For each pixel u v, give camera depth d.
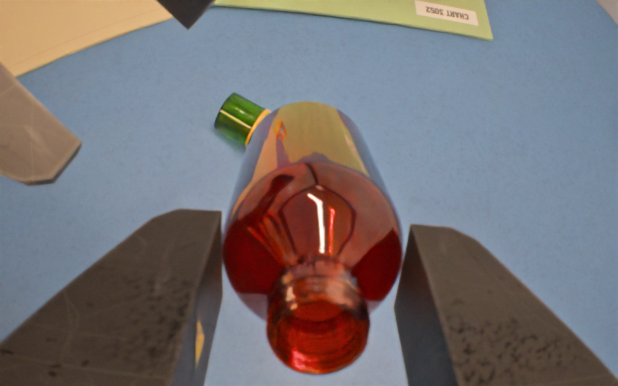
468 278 0.101
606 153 0.486
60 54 0.418
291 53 0.459
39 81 0.411
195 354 0.091
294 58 0.457
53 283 0.359
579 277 0.432
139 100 0.420
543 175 0.461
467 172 0.447
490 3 0.525
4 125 0.092
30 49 0.415
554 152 0.472
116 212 0.386
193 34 0.450
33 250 0.364
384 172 0.434
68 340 0.075
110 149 0.402
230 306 0.377
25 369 0.067
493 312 0.091
